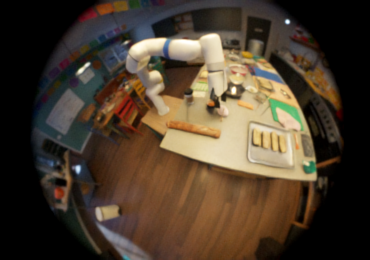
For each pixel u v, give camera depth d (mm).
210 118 518
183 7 1262
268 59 1858
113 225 786
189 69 3015
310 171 159
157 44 249
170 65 3284
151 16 1568
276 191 732
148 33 2365
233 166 358
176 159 1369
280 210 542
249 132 399
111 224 793
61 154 1919
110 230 704
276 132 372
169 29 1995
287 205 527
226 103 555
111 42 1811
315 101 456
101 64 2033
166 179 1228
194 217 864
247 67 767
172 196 1077
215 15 1233
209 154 413
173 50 221
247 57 939
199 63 2847
